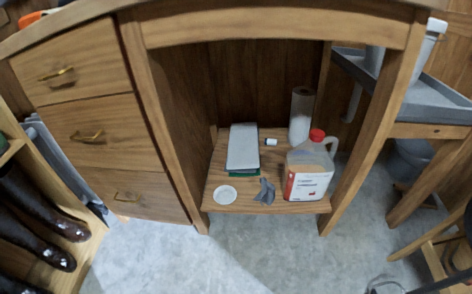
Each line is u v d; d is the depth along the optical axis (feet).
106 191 2.078
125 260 2.328
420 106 1.068
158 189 1.879
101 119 1.349
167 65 1.640
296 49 2.621
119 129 1.400
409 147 3.106
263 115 3.432
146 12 0.908
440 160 1.518
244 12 0.894
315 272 2.091
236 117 3.511
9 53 0.925
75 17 0.809
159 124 1.409
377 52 1.580
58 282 1.757
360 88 2.528
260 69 2.890
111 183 1.937
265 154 2.961
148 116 1.377
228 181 2.600
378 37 0.864
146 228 2.762
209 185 2.566
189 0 0.866
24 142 1.406
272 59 2.765
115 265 2.254
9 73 3.045
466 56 1.833
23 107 3.741
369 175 3.223
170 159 1.649
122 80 1.122
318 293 1.875
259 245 2.488
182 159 1.756
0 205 1.338
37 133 1.875
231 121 3.580
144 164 1.643
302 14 0.865
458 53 1.973
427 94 1.435
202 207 2.298
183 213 2.154
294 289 1.963
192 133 2.430
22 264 1.723
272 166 2.755
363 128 1.474
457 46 1.963
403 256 1.832
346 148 3.731
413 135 1.272
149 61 1.117
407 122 1.205
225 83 3.099
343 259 2.155
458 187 2.115
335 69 2.487
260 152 3.005
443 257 1.341
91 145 1.561
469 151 1.939
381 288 1.735
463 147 1.229
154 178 1.762
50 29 0.841
